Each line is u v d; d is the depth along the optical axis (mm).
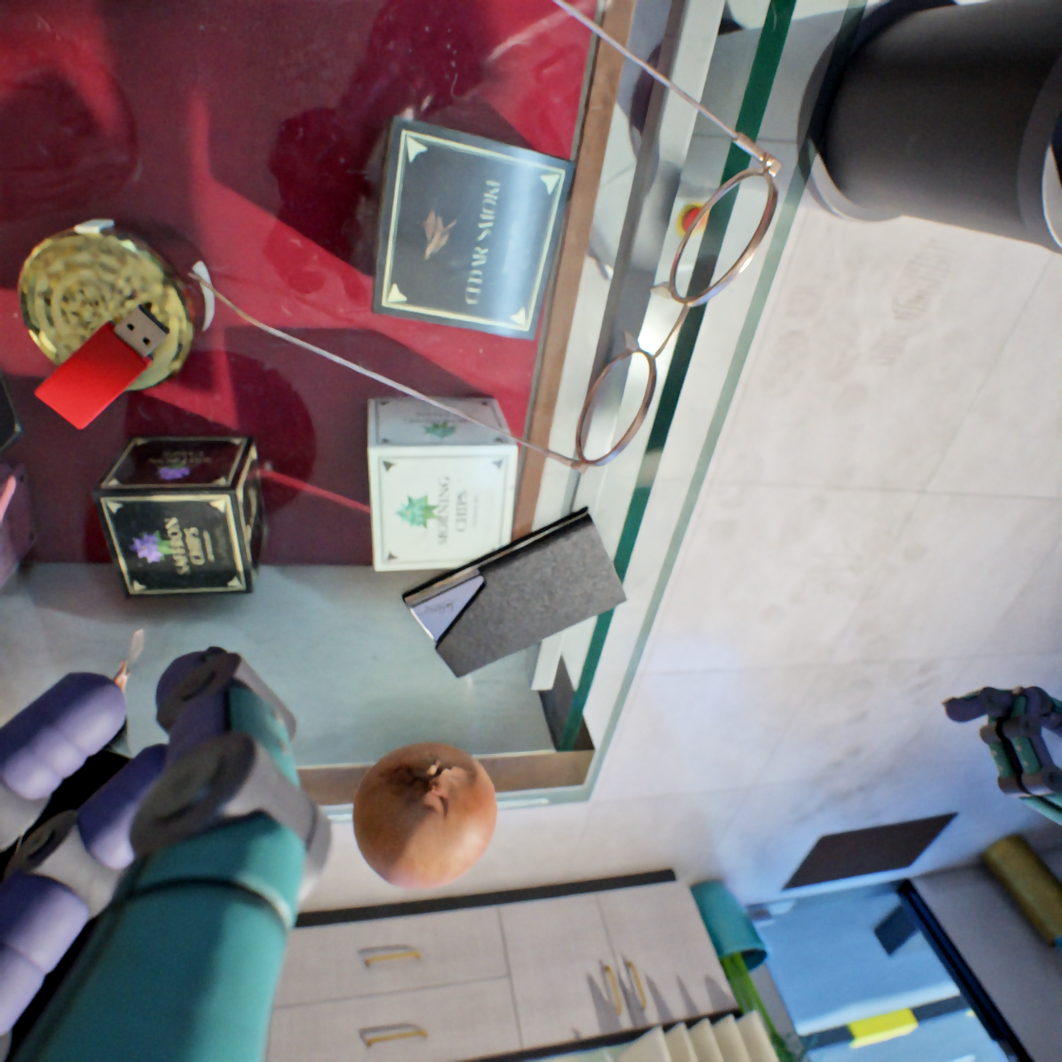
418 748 327
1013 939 2852
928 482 1509
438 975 1926
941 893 3012
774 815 2342
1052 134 289
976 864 3155
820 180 470
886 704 2052
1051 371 1389
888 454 1433
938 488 1528
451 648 301
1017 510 1636
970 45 334
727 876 2574
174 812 51
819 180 470
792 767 2161
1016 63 306
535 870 2215
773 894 2792
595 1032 1858
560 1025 1860
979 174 338
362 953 1944
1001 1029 2530
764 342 1207
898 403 1355
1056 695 2277
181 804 52
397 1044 1755
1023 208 322
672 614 1593
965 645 1951
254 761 55
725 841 2383
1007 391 1396
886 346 1266
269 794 55
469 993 1897
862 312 1211
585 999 1931
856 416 1352
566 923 2124
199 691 73
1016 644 2013
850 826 2543
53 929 71
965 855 3040
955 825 2784
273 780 56
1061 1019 2561
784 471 1400
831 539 1554
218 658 79
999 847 3008
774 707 1925
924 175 377
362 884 2045
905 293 1205
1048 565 1804
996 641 1976
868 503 1509
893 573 1677
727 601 1606
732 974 2373
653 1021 1905
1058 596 1907
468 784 311
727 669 1768
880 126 395
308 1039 1729
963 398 1383
